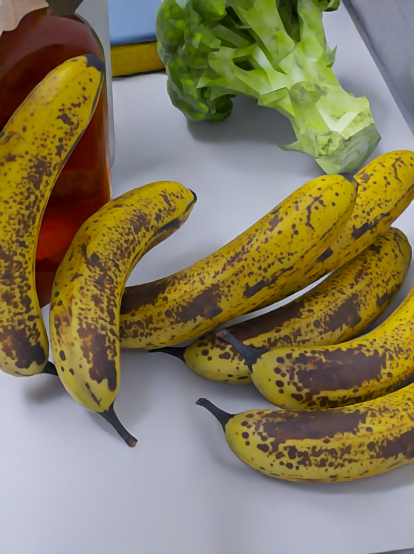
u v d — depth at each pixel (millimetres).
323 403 644
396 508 624
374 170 719
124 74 936
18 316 638
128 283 756
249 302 658
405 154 733
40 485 635
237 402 680
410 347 664
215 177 840
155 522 617
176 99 854
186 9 802
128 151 864
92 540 608
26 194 620
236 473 641
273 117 897
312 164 852
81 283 658
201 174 843
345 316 685
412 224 801
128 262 685
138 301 678
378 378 652
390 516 620
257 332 672
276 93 815
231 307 657
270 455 618
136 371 698
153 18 936
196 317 662
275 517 619
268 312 690
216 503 626
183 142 872
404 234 756
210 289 656
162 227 714
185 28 806
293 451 616
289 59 814
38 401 680
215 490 632
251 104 910
